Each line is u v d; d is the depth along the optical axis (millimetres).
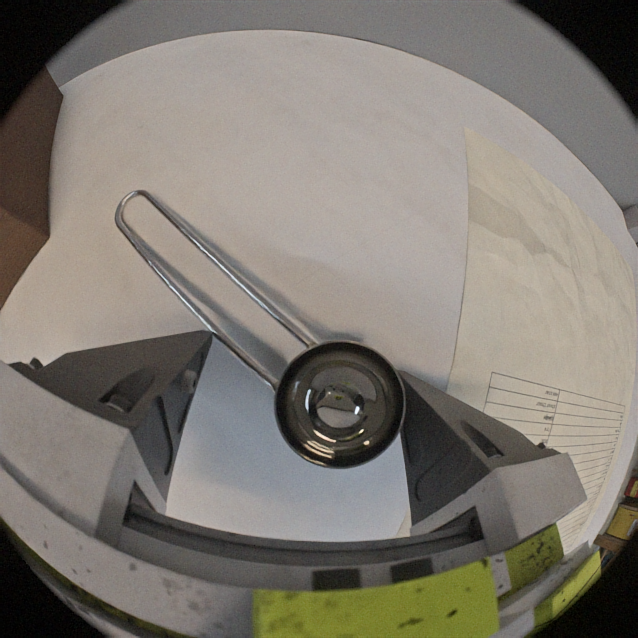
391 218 131
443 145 142
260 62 142
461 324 127
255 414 115
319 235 127
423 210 134
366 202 131
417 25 119
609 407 135
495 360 127
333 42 153
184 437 111
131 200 121
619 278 153
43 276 111
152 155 125
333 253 126
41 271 111
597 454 129
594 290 144
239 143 130
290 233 126
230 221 124
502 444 62
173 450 63
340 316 123
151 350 68
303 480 113
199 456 111
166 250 120
